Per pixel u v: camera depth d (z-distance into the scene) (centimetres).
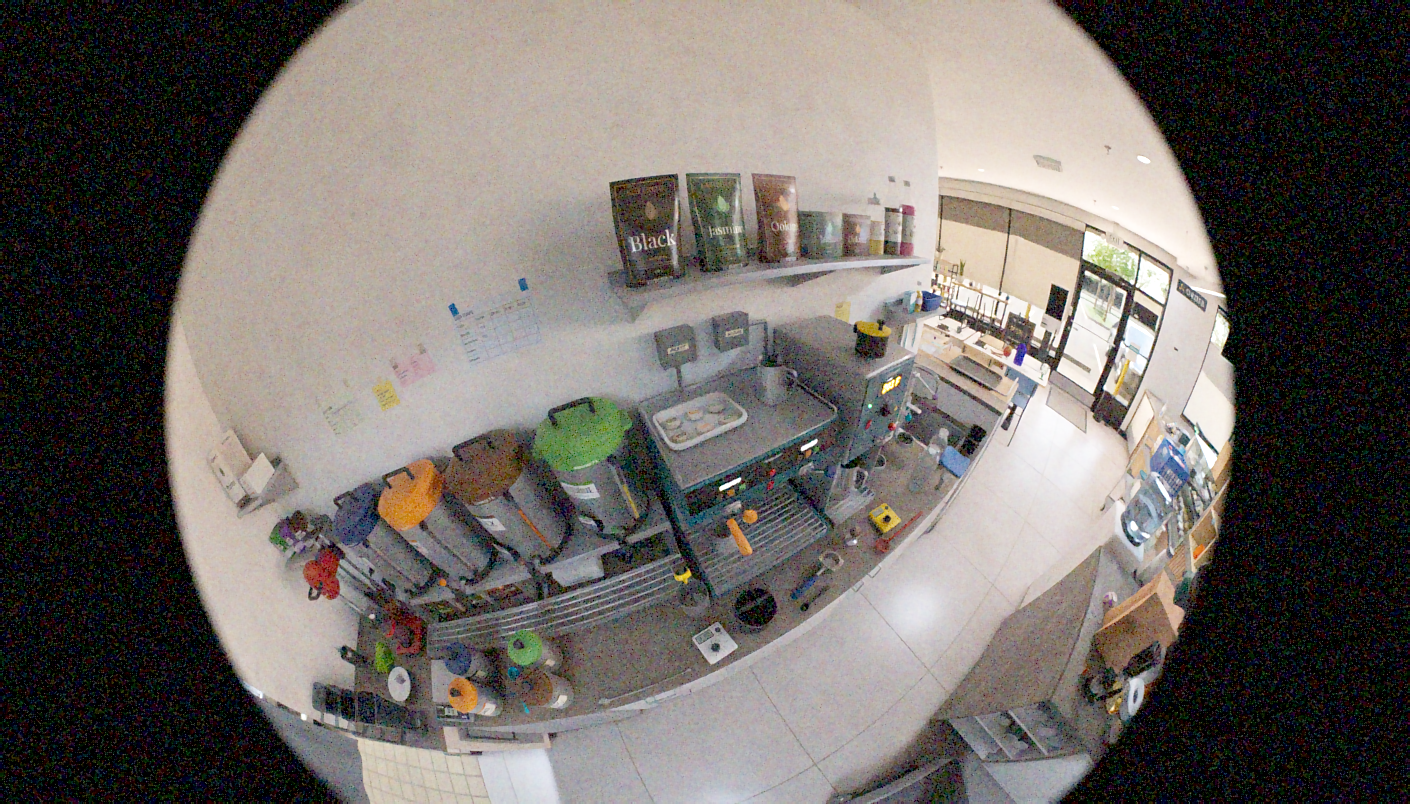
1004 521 146.2
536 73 32.4
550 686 47.8
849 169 76.4
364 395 47.2
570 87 38.1
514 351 65.0
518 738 60.0
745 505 103.6
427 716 33.4
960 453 110.7
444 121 29.1
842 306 106.3
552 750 74.6
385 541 48.7
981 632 92.8
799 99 57.2
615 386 83.0
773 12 35.5
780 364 79.7
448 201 40.5
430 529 51.1
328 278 29.5
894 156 79.3
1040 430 204.7
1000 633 81.6
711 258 60.9
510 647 54.9
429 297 48.5
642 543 96.1
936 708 69.0
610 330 74.5
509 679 55.7
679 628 74.3
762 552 90.2
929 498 96.4
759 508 105.1
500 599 78.9
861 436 76.2
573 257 61.2
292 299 23.2
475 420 67.9
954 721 53.2
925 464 110.9
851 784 49.9
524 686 44.3
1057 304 210.7
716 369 95.5
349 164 19.6
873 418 74.6
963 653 88.3
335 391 41.0
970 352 225.7
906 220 78.7
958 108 86.3
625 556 92.1
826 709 91.6
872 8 30.8
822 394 80.9
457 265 48.9
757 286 86.5
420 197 36.2
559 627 73.4
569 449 59.8
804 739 79.9
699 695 109.3
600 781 63.0
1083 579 39.4
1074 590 41.6
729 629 72.8
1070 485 136.8
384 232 34.8
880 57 50.5
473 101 29.8
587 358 75.4
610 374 80.6
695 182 52.8
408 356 51.2
